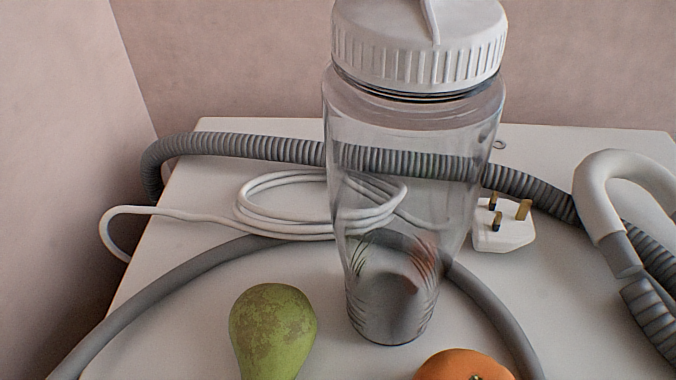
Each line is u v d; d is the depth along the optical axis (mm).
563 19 454
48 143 393
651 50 465
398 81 151
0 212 334
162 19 490
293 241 368
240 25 491
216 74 539
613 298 322
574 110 534
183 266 340
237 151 419
